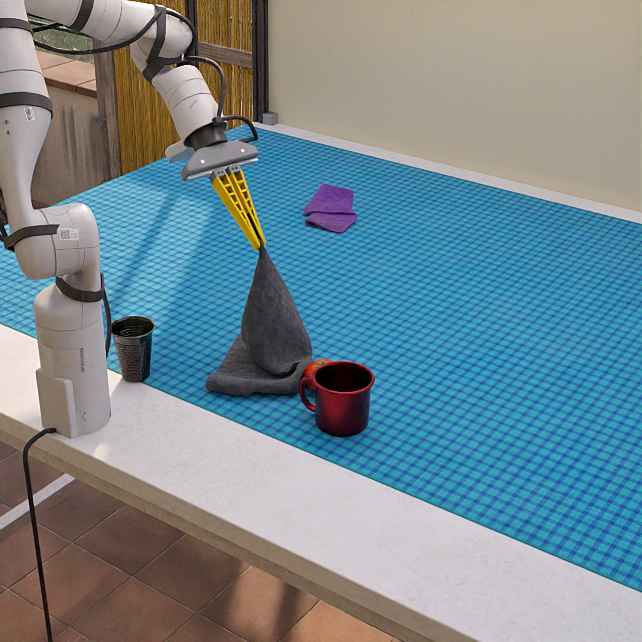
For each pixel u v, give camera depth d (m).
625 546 1.372
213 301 1.923
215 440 1.558
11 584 2.529
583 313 1.908
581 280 2.021
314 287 1.977
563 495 1.460
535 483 1.481
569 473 1.502
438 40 2.421
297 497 1.448
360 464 1.512
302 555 1.348
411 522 1.407
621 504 1.445
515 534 1.388
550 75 2.304
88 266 1.454
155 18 1.640
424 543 1.372
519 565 1.339
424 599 1.285
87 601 2.485
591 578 1.321
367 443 1.556
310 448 1.543
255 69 2.707
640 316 1.903
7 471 2.903
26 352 1.761
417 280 2.009
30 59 1.461
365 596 1.309
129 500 1.528
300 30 2.620
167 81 1.662
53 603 2.478
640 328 1.865
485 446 1.555
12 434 1.615
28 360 1.740
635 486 1.480
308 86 2.672
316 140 2.663
